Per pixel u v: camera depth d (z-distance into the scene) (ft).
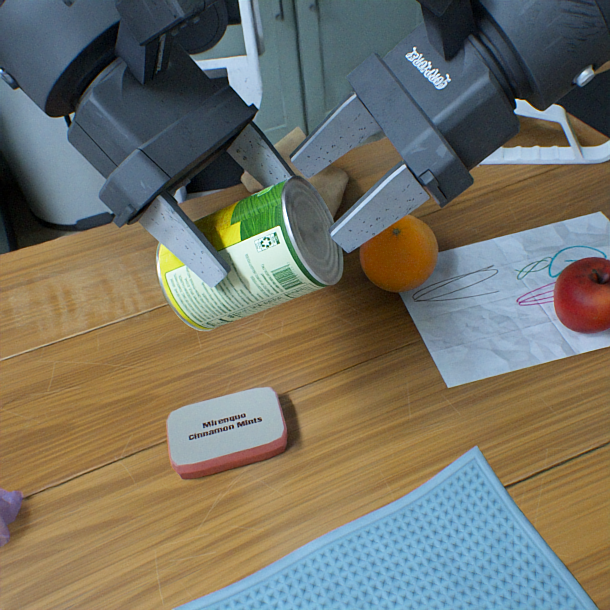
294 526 1.773
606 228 2.444
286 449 1.928
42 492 1.903
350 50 6.574
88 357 2.221
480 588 1.638
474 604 1.615
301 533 1.759
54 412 2.083
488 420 1.946
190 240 1.387
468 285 2.306
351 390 2.050
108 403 2.089
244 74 2.800
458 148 1.351
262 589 1.669
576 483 1.803
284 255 1.407
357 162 2.845
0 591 1.732
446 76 1.338
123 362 2.195
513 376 2.043
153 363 2.183
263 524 1.783
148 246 2.576
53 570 1.753
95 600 1.693
